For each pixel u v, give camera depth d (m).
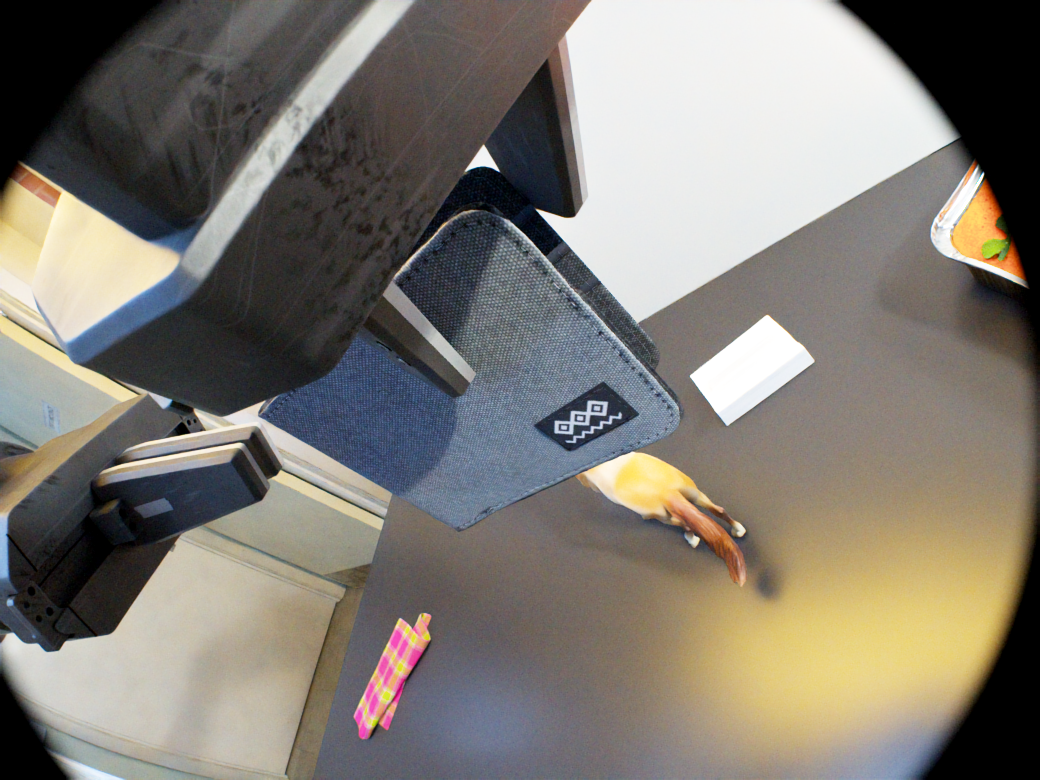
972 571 0.279
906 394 0.373
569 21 0.066
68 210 0.061
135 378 0.055
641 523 0.523
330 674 2.409
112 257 0.050
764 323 0.499
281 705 2.358
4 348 1.214
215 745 2.077
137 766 1.780
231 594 2.400
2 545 0.120
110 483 0.155
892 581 0.318
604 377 0.136
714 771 0.342
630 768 0.392
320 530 1.942
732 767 0.335
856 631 0.321
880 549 0.335
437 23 0.050
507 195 0.129
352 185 0.053
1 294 1.086
